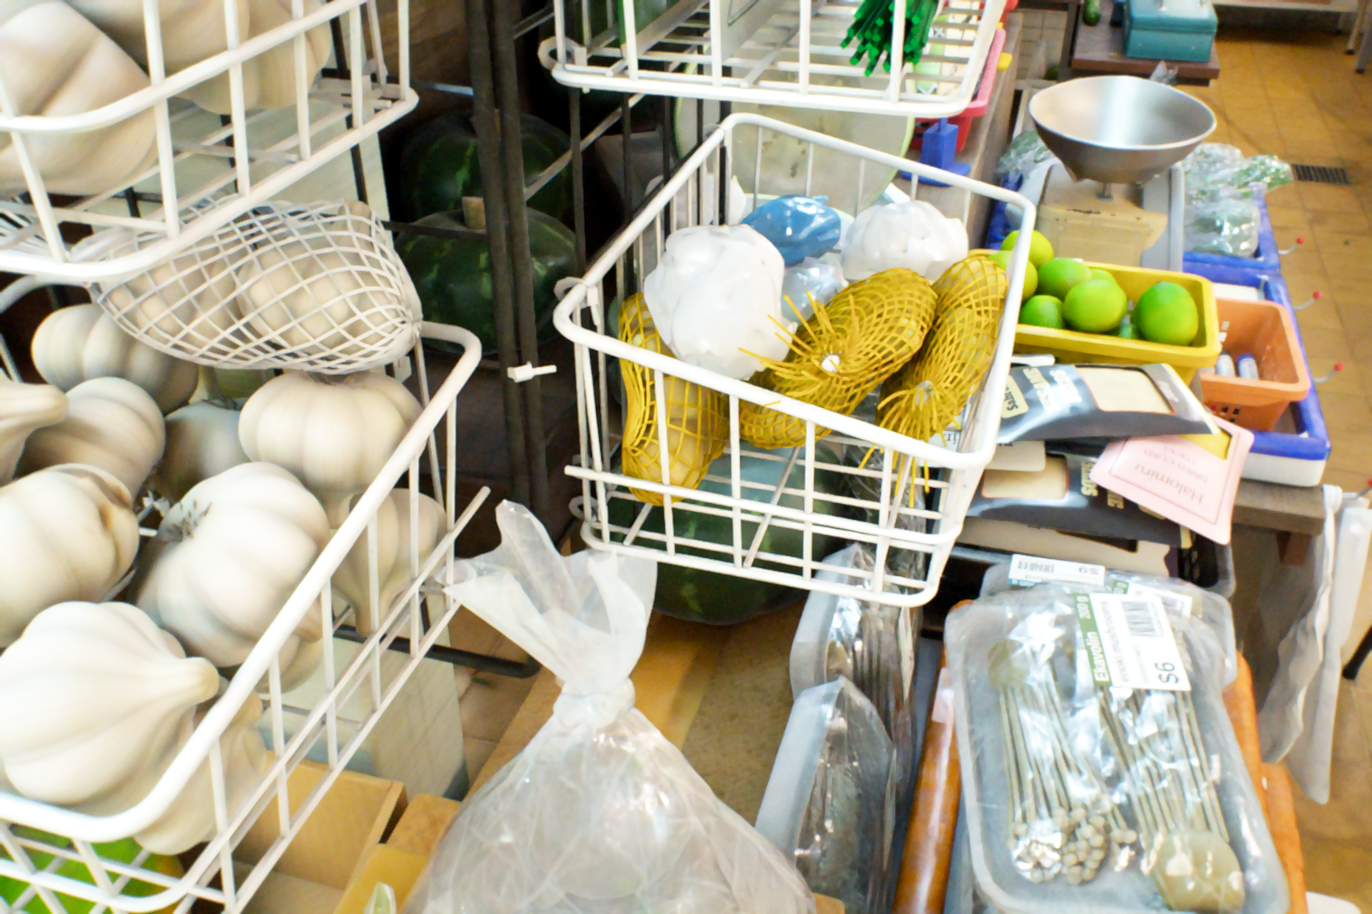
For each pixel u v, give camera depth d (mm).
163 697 281
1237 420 1292
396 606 377
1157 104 1529
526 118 1133
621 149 1296
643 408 442
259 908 563
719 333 415
